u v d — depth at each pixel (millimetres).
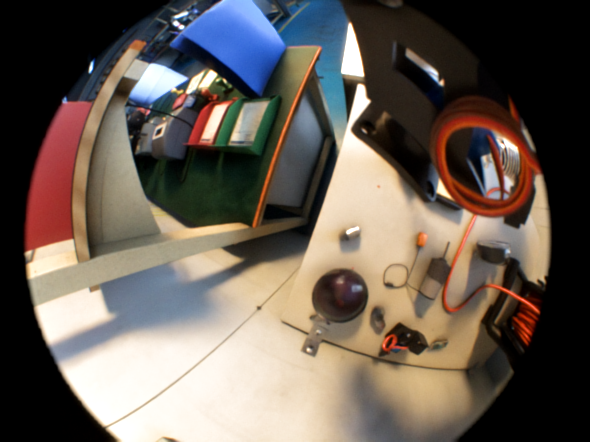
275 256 596
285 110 330
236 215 423
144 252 160
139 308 172
